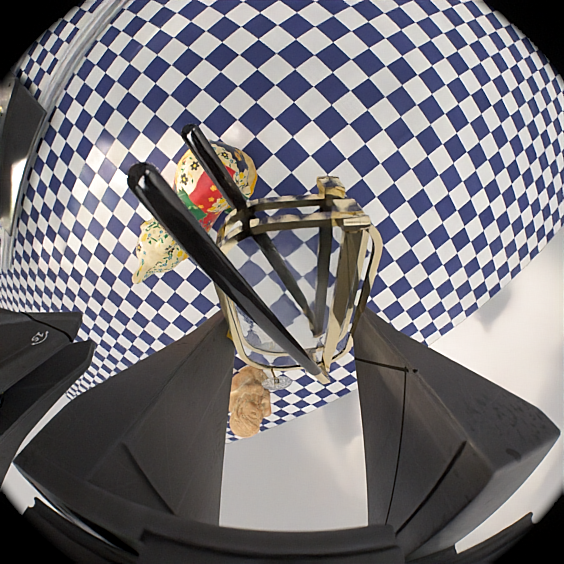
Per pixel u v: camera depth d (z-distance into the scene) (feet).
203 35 0.439
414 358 0.167
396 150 0.614
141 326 0.978
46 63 0.361
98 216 0.726
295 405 1.223
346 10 0.387
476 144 0.564
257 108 0.572
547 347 0.521
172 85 0.521
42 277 0.865
